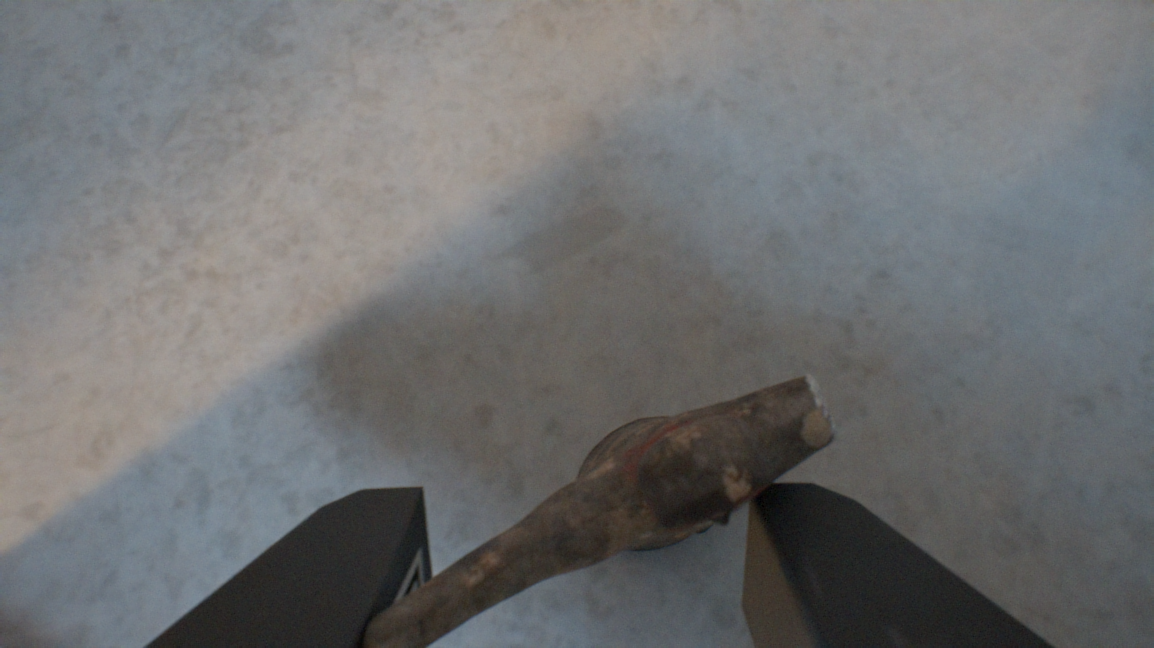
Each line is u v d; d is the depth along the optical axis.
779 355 0.161
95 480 0.168
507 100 0.189
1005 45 0.179
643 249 0.172
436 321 0.172
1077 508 0.146
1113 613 0.140
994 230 0.165
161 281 0.182
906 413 0.155
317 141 0.191
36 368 0.178
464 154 0.185
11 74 0.208
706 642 0.145
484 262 0.175
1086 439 0.150
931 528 0.147
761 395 0.096
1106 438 0.149
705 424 0.077
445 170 0.184
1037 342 0.157
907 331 0.160
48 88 0.205
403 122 0.190
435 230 0.179
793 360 0.161
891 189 0.171
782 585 0.084
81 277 0.185
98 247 0.187
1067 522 0.145
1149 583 0.141
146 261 0.185
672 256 0.171
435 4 0.201
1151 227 0.162
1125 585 0.141
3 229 0.192
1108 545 0.143
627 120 0.183
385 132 0.189
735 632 0.145
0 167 0.198
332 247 0.181
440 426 0.164
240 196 0.188
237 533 0.161
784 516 0.091
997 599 0.142
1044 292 0.160
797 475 0.153
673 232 0.173
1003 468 0.150
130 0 0.212
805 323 0.163
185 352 0.176
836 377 0.159
